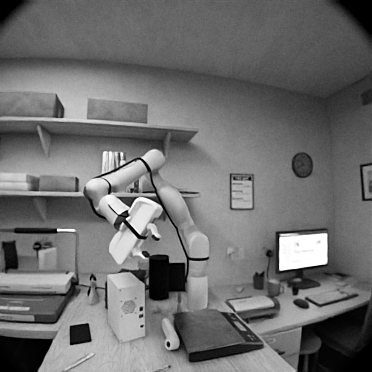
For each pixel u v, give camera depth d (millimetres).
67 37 1225
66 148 1399
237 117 1717
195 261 921
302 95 1903
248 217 1676
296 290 1360
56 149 1384
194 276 920
